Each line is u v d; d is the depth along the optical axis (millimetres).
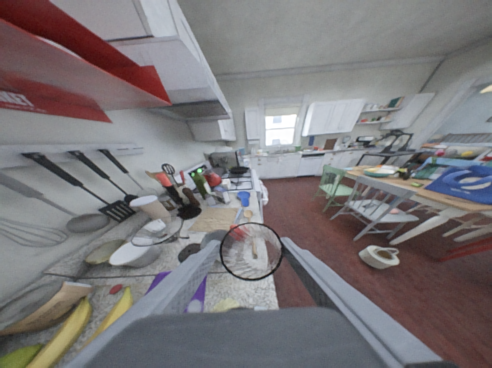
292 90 2255
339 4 1082
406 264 944
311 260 69
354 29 1353
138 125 575
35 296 232
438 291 775
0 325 195
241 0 996
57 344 198
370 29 1369
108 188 427
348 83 2204
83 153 341
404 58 1962
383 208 1097
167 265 343
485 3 1171
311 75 2115
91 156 380
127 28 332
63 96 303
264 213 1738
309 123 2436
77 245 339
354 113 2326
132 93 314
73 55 183
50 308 224
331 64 1989
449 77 1980
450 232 1119
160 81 380
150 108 619
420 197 890
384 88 2269
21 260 257
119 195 460
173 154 822
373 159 2814
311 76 2124
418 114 2361
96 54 303
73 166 348
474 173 711
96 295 284
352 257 1028
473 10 1233
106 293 286
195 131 1120
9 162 248
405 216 975
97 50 291
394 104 2332
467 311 682
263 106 2409
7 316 206
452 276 847
